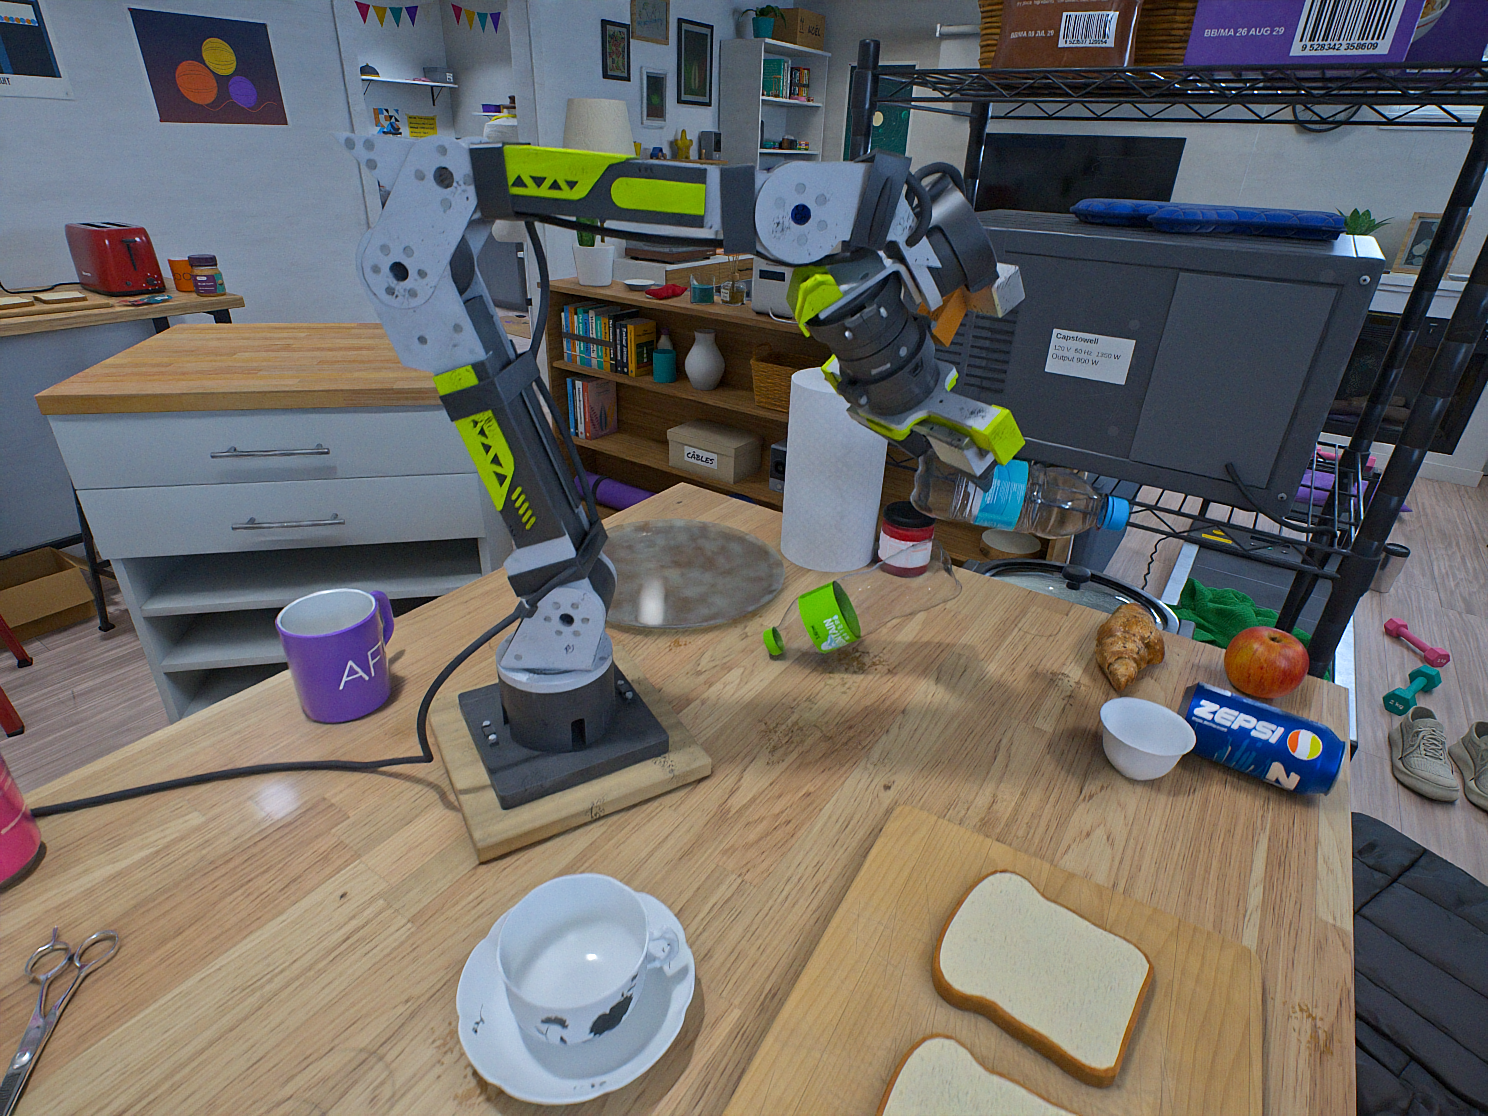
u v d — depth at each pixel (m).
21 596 2.293
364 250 0.480
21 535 2.656
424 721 0.586
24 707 2.077
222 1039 0.461
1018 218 1.041
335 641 0.671
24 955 0.502
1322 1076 0.464
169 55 2.615
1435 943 1.541
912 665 0.821
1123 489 2.517
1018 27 0.904
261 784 0.640
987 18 0.993
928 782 0.670
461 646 0.823
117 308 2.243
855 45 5.112
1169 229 0.907
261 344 1.855
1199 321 0.837
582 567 0.581
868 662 0.823
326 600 0.730
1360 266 0.749
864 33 5.054
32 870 0.559
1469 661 2.521
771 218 0.465
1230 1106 0.427
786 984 0.503
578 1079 0.438
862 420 0.634
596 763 0.628
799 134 5.489
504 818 0.593
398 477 1.677
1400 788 1.990
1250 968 0.501
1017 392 0.975
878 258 0.495
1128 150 4.371
